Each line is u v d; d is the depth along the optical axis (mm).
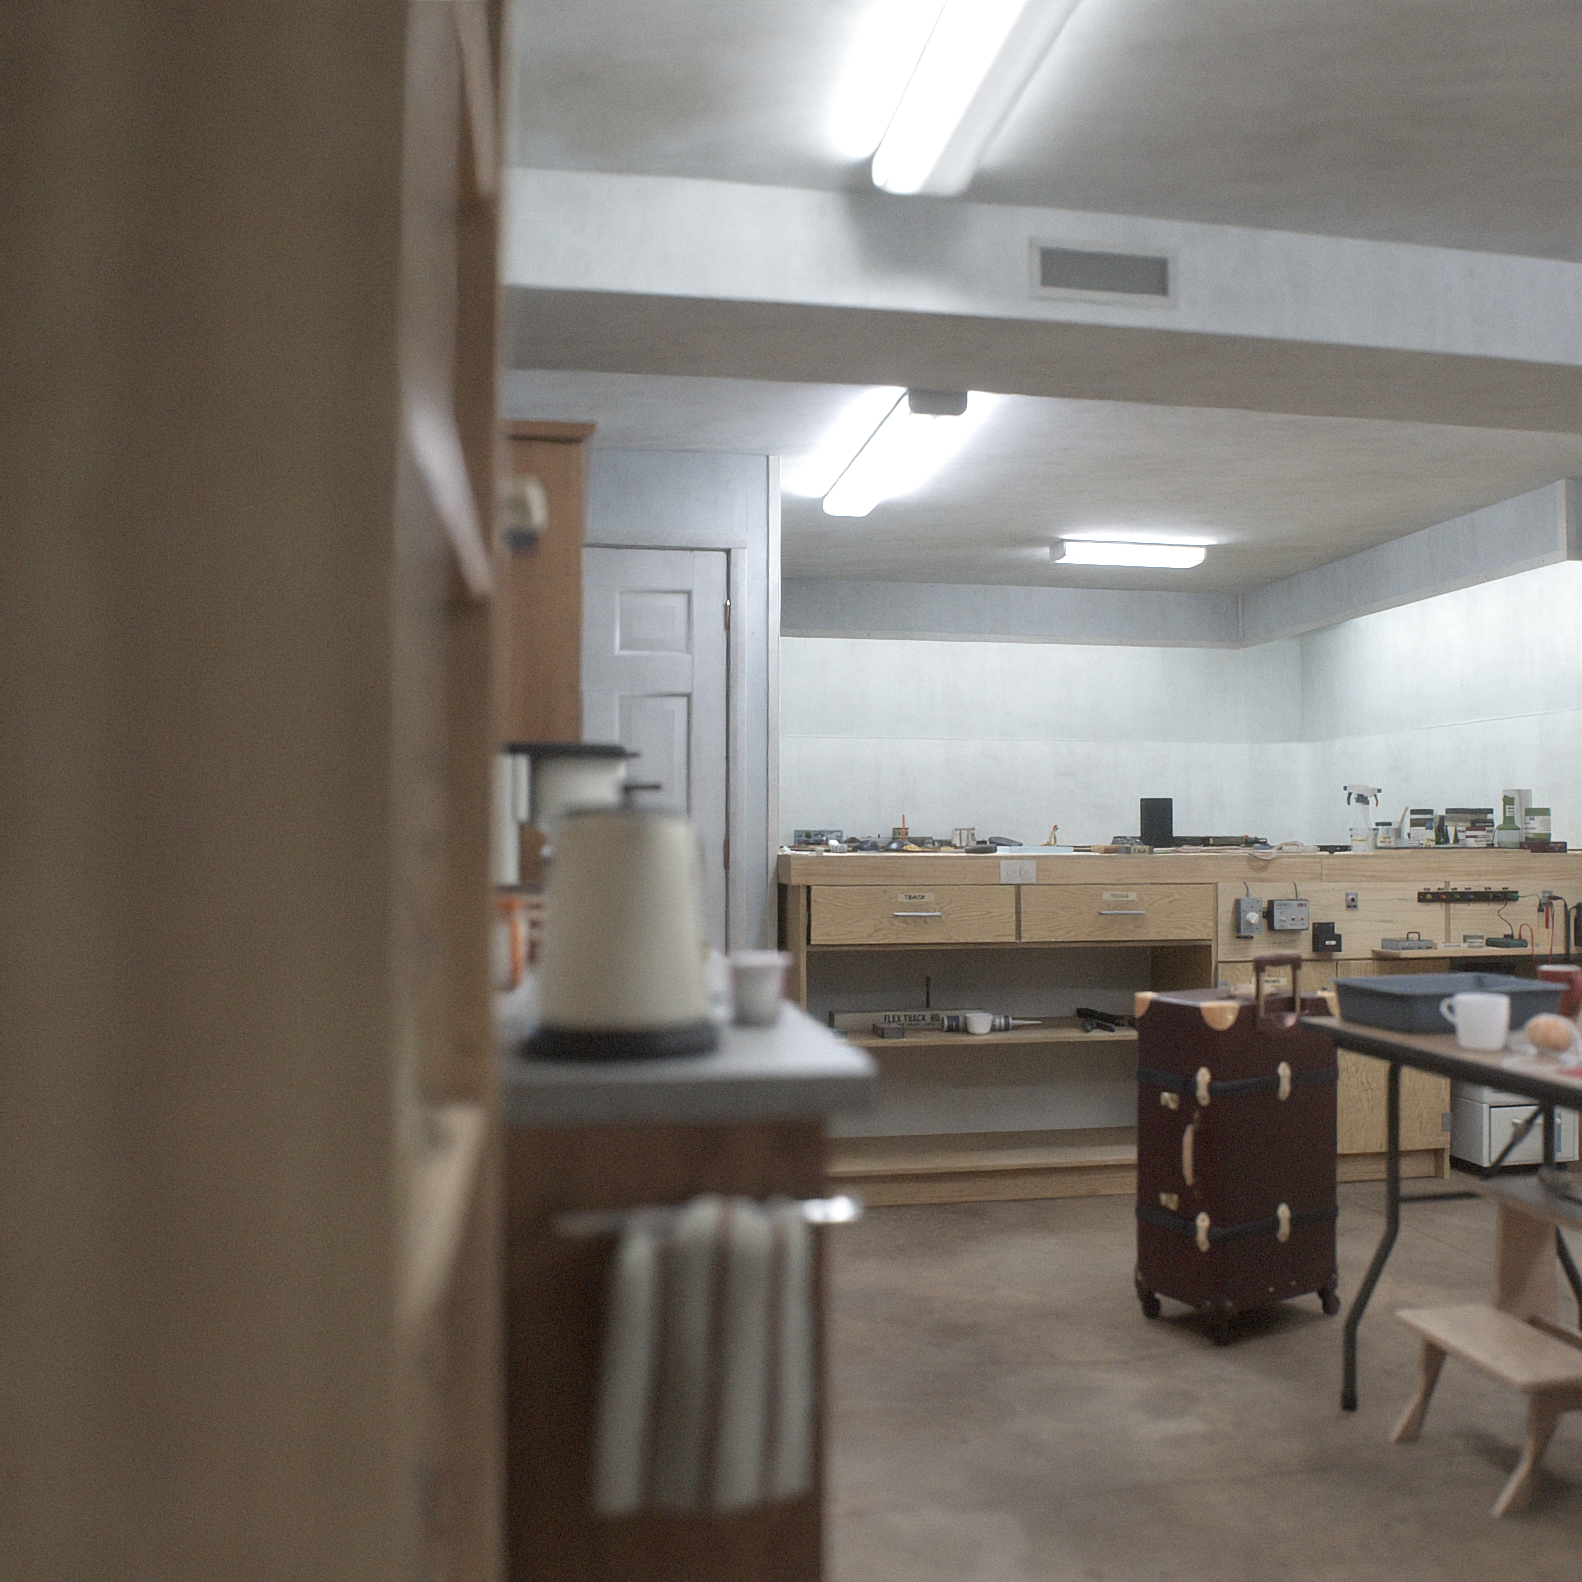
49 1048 445
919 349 2783
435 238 1065
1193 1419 2593
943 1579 2026
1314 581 6141
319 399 466
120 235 457
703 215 2512
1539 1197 2428
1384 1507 2225
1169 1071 3088
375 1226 461
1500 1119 4396
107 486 454
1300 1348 2952
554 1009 1197
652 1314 1071
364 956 463
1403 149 2364
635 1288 1057
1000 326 2652
